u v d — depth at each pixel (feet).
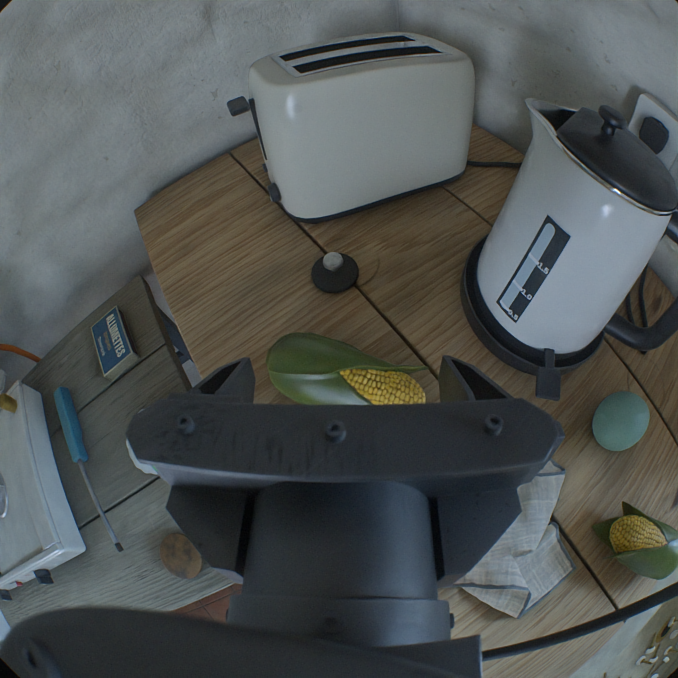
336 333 1.175
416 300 1.206
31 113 0.790
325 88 0.873
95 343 1.555
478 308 1.113
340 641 0.167
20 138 0.833
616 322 0.874
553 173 0.606
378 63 0.894
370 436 0.259
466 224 1.344
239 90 1.499
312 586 0.211
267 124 1.000
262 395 1.101
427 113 1.057
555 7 0.738
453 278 1.234
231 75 1.394
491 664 0.626
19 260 1.290
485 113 1.617
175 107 1.365
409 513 0.278
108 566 1.101
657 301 1.115
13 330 1.501
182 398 0.306
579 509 0.831
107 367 1.484
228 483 0.310
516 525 0.786
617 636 0.563
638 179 0.460
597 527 0.775
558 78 1.066
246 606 0.205
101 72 0.929
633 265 0.604
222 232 1.433
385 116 1.020
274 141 1.047
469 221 1.351
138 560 1.129
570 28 0.780
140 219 1.561
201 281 1.325
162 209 1.568
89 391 1.514
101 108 1.091
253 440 0.258
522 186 0.750
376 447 0.251
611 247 0.585
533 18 0.884
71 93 0.900
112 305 1.743
